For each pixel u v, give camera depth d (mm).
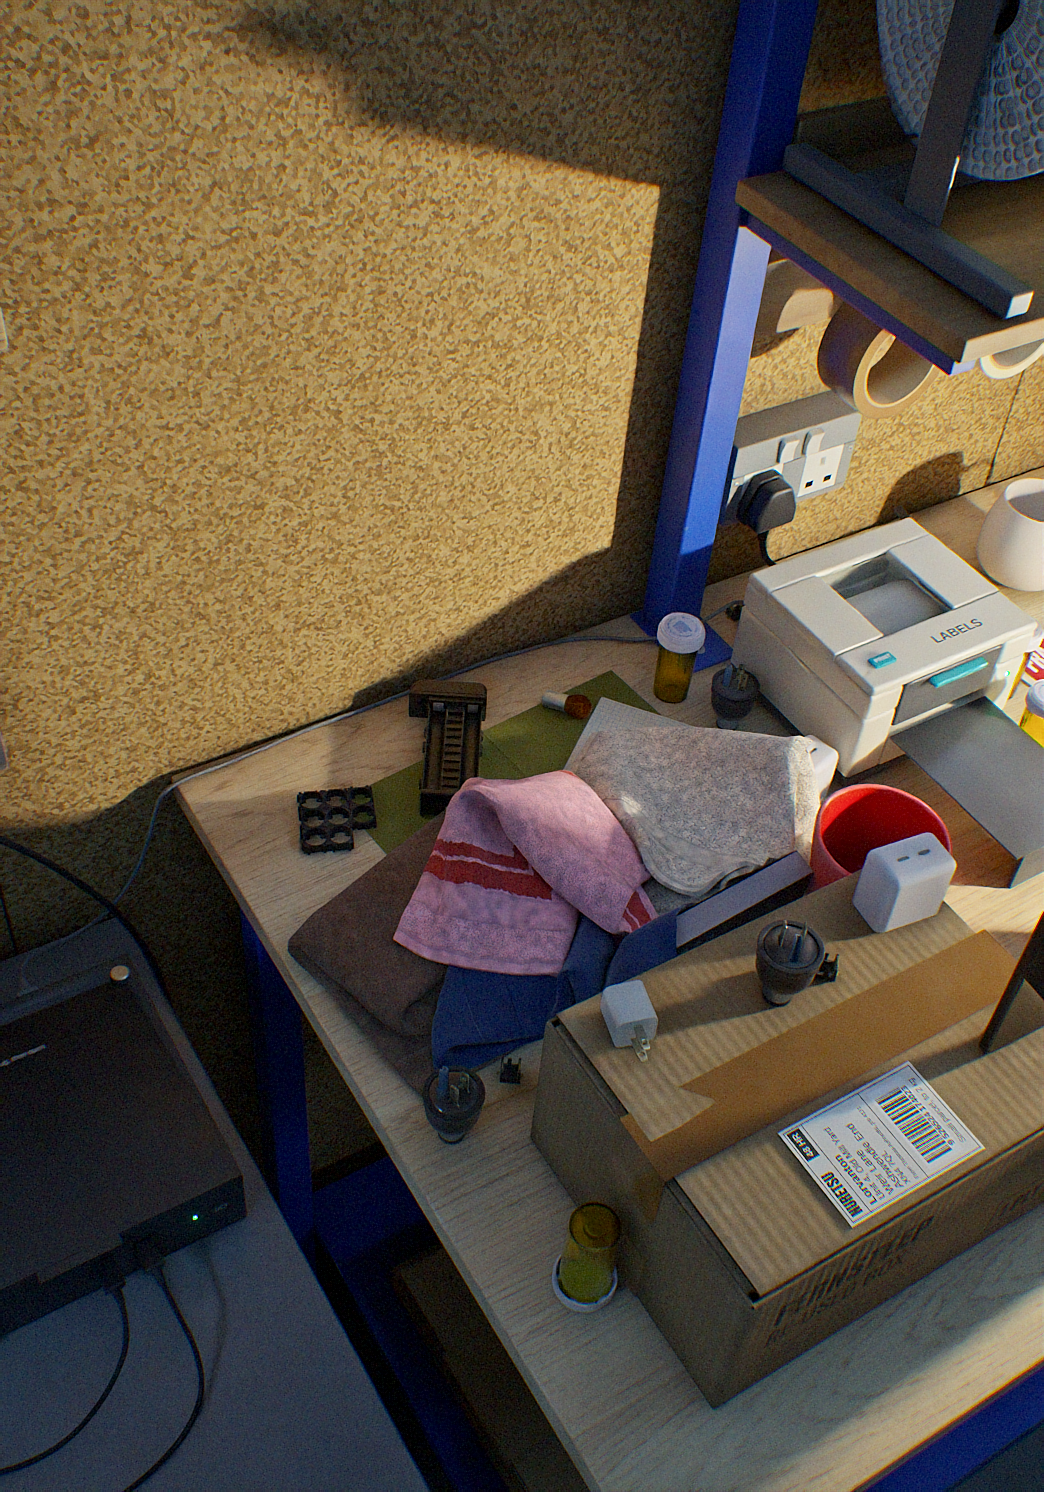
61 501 1079
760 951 966
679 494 1368
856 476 1563
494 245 1136
